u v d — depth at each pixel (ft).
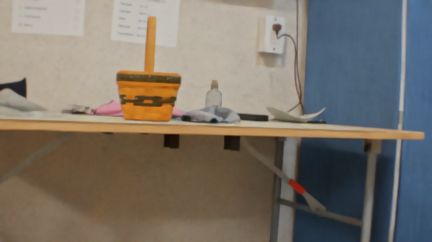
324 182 6.306
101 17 5.548
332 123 6.226
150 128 3.653
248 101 6.368
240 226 6.419
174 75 3.830
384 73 5.550
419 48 5.447
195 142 6.101
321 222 6.342
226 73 6.222
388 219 5.415
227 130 3.909
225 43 6.195
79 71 5.483
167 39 5.882
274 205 6.127
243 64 6.312
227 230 6.345
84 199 5.580
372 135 4.520
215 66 6.156
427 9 5.475
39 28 5.270
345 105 6.043
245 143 5.125
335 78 6.190
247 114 5.408
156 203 5.937
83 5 5.453
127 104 3.825
